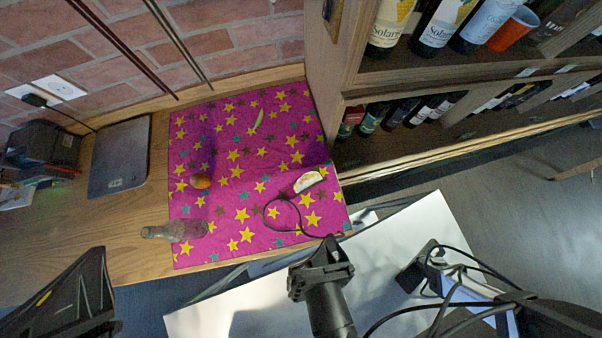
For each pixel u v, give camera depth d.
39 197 0.464
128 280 0.409
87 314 0.126
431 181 1.452
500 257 1.268
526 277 1.217
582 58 0.363
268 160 0.520
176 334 0.415
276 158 0.522
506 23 0.280
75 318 0.122
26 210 0.449
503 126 0.755
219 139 0.536
